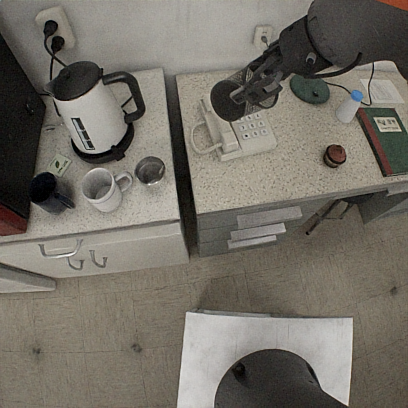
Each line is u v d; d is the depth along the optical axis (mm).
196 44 743
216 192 678
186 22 665
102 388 1093
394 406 1022
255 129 716
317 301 1280
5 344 1135
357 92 693
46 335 1178
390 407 1023
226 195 676
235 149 688
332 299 1282
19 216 543
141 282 1312
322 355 510
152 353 1176
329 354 510
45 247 710
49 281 1187
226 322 542
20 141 573
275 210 766
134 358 1163
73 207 568
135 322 1233
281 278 1329
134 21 631
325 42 250
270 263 1360
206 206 664
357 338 1196
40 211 608
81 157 645
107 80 512
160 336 1210
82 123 539
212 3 619
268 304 1278
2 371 1071
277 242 1272
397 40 190
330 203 1496
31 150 627
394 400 1037
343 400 465
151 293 1292
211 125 731
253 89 340
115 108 586
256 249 1388
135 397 1085
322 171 709
